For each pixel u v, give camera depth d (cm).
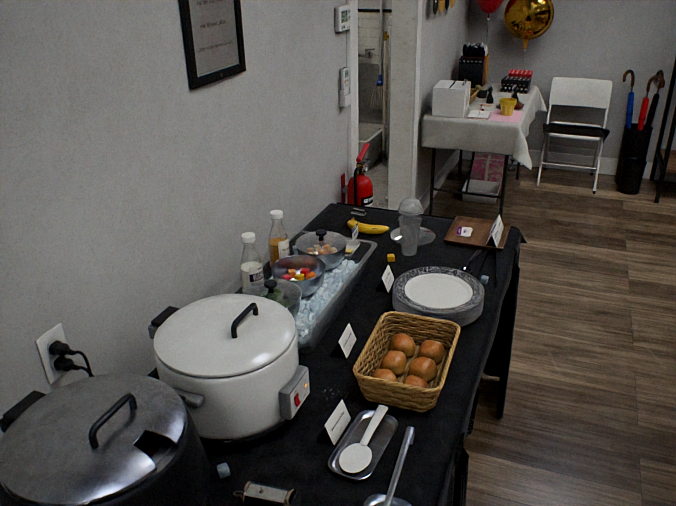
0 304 108.0
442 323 160.5
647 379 256.2
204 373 114.8
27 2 103.0
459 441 127.2
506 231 218.6
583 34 451.4
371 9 502.5
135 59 131.2
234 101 172.2
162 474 87.2
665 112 449.1
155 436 107.4
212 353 117.6
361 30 514.1
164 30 138.6
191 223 161.8
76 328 127.3
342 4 234.4
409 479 117.5
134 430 89.9
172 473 88.8
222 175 172.6
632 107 448.3
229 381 115.4
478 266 195.7
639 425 231.4
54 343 120.5
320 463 121.6
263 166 195.0
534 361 269.6
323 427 125.6
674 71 434.6
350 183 260.6
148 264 147.2
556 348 277.9
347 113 258.3
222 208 175.5
